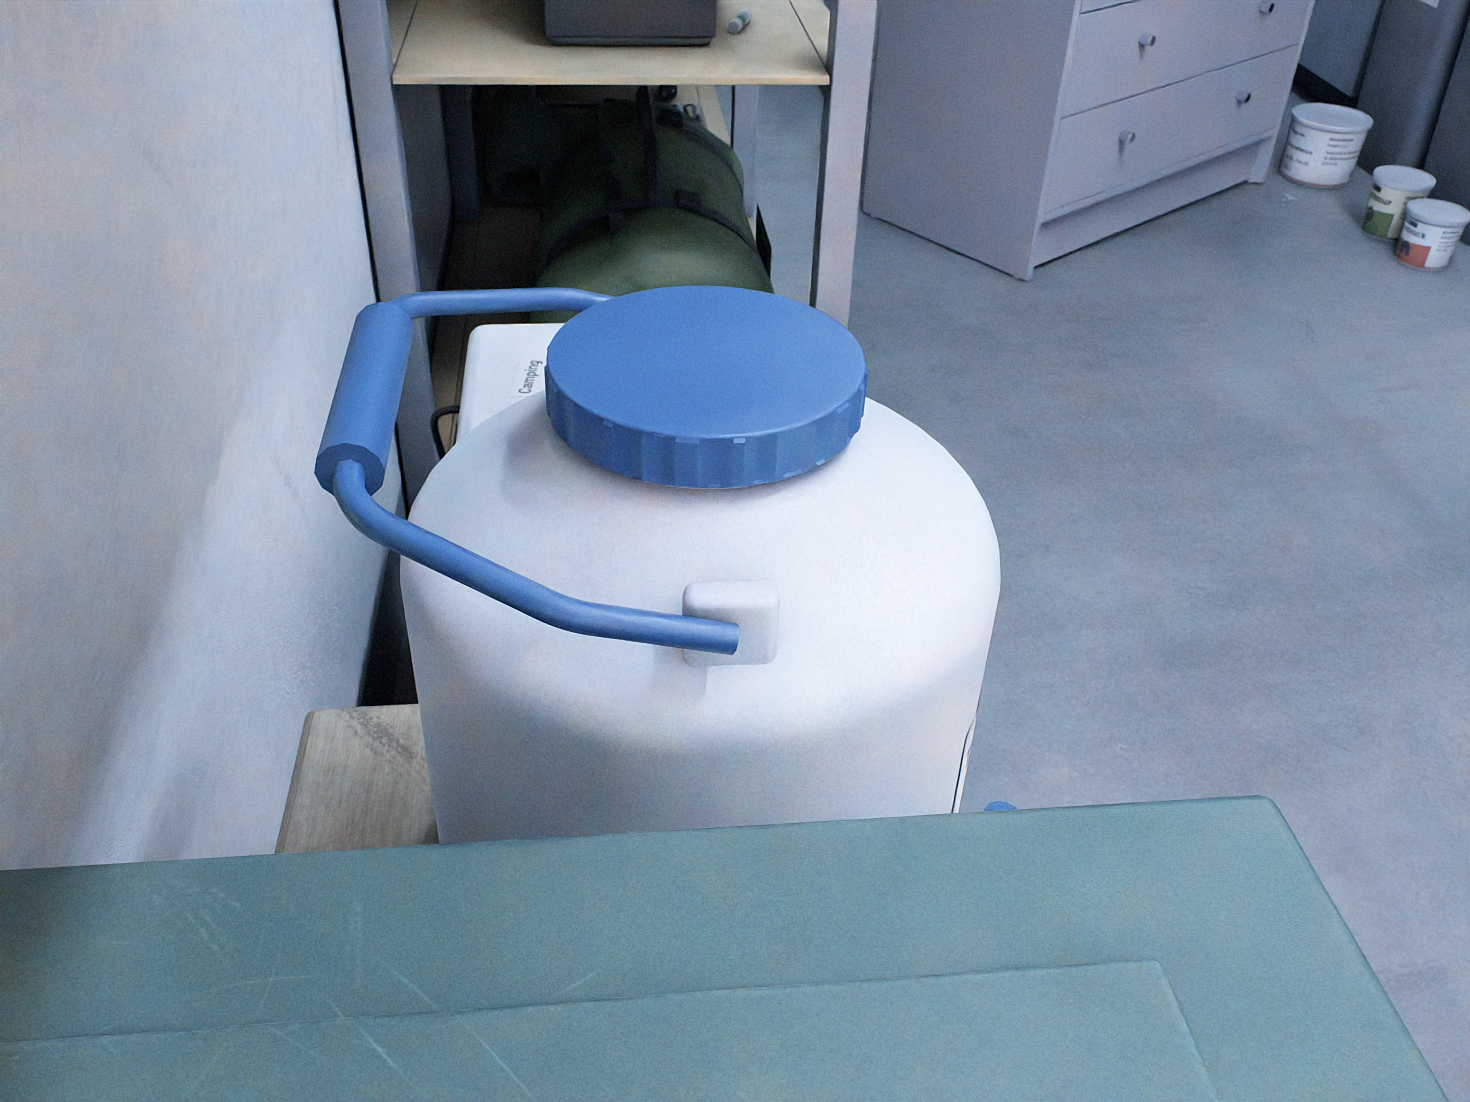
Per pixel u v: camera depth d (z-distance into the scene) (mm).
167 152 704
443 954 300
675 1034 280
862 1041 280
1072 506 1726
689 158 1708
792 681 417
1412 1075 284
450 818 508
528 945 303
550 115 2538
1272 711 1418
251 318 865
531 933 305
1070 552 1642
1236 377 2031
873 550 444
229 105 830
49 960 295
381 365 453
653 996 287
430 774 529
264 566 875
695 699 412
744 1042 279
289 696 931
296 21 1036
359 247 1283
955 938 308
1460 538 1696
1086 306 2217
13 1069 268
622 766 423
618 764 423
